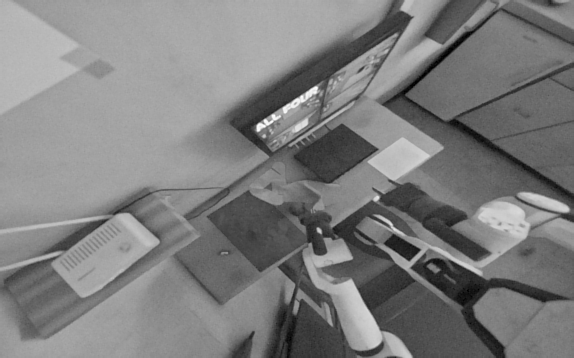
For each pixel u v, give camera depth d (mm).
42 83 147
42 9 117
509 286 403
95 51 150
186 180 486
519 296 371
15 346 346
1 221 243
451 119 1469
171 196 520
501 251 281
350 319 339
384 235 784
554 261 1302
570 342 280
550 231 377
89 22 134
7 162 184
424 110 1568
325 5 252
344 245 417
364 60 345
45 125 175
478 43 949
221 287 731
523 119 1102
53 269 370
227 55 228
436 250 615
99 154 243
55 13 122
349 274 1372
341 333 973
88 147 224
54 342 380
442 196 1431
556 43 776
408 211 404
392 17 312
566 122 981
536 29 781
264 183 795
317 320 905
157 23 159
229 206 788
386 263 1370
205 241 768
